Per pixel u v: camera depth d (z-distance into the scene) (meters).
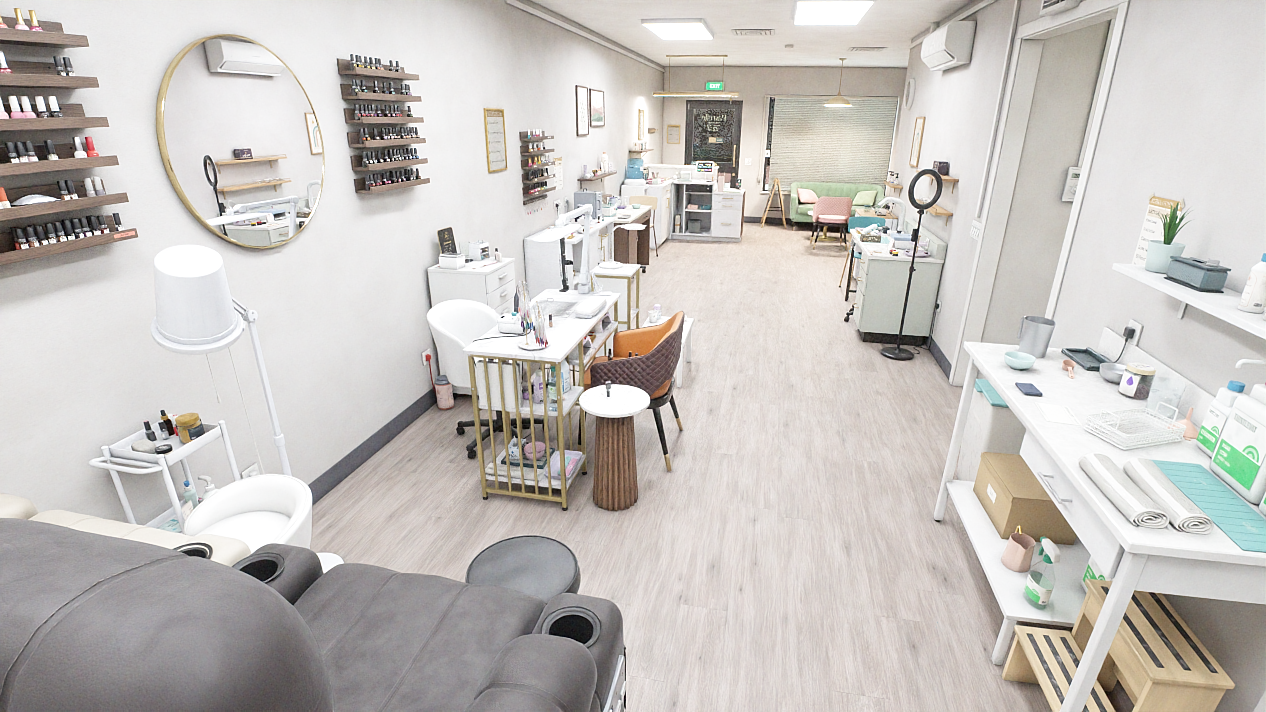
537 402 2.873
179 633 0.462
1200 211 1.947
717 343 5.207
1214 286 1.734
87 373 1.870
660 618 2.318
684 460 3.410
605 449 2.861
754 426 3.798
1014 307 4.151
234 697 0.459
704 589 2.466
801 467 3.351
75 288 1.812
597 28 6.463
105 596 0.485
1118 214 2.440
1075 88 3.610
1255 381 1.665
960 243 4.511
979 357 2.426
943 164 4.943
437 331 3.138
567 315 3.203
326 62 2.780
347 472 3.200
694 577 2.532
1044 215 3.904
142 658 0.440
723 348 5.095
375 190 3.079
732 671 2.092
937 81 5.510
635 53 8.654
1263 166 1.684
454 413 3.917
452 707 1.032
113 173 1.891
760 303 6.369
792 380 4.481
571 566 1.836
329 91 2.820
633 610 2.355
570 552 1.901
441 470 3.279
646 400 2.841
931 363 4.831
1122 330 2.354
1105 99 2.575
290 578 1.294
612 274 4.114
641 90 9.235
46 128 1.604
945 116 5.166
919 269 4.954
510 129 4.820
